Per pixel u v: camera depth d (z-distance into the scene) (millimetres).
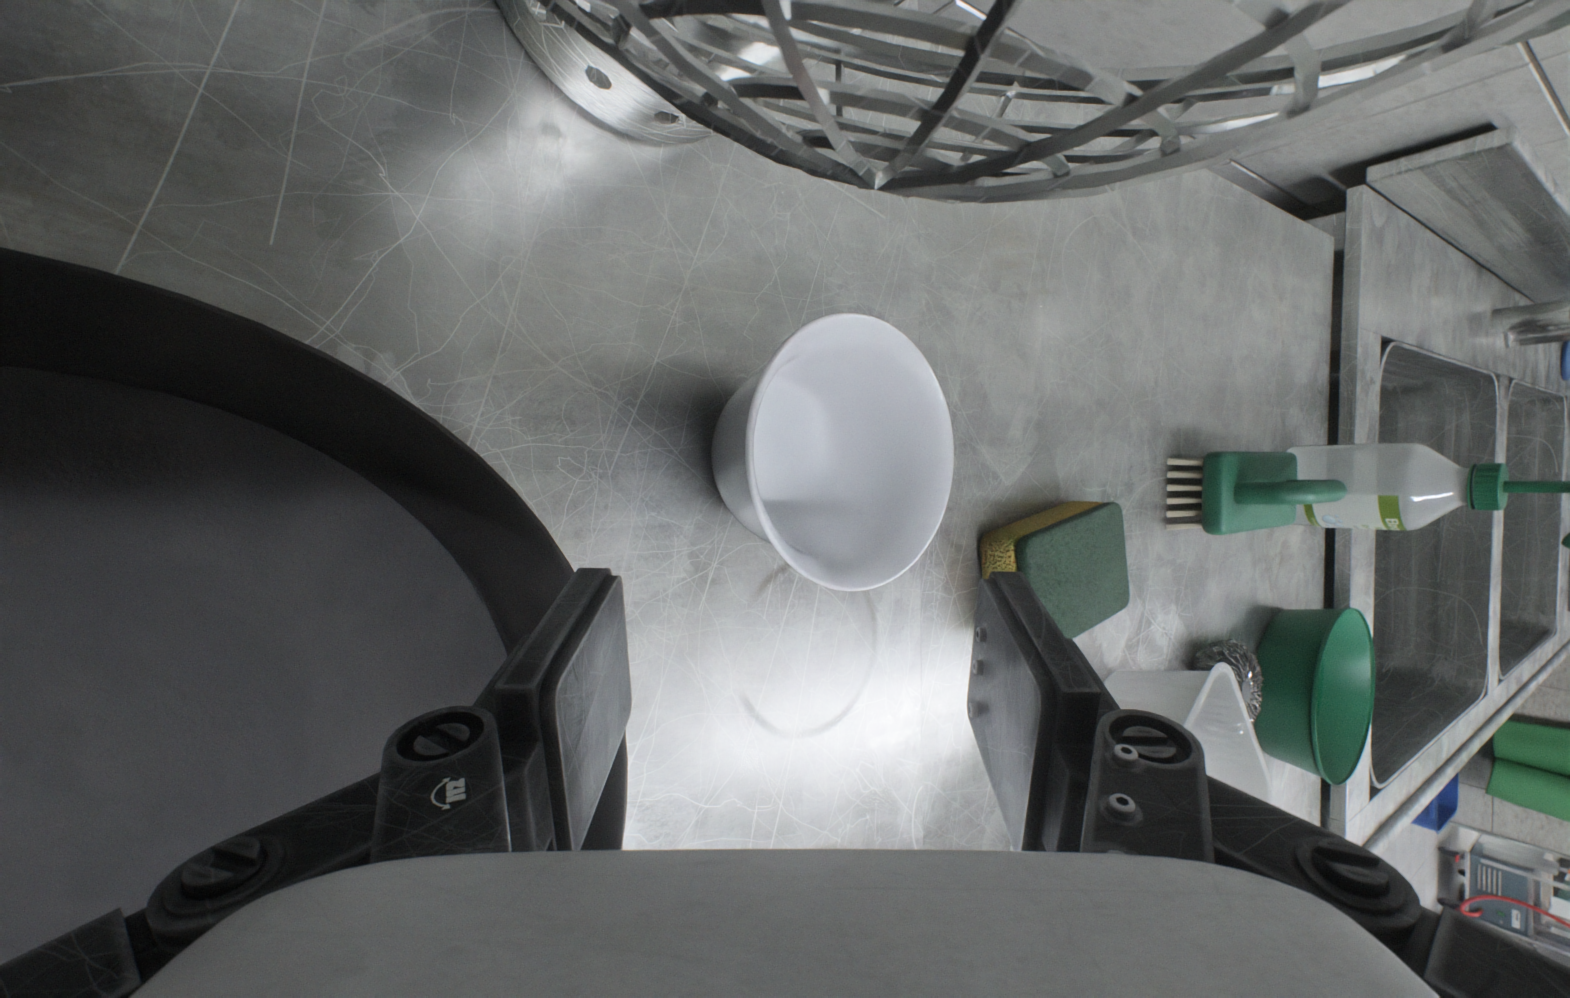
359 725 195
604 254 237
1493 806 2607
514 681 95
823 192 292
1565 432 1516
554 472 229
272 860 77
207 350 153
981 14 471
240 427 177
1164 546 524
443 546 205
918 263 328
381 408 164
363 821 83
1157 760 88
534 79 221
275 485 182
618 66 206
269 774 183
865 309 309
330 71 190
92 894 165
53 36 161
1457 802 2640
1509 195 742
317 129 189
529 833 94
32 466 157
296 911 58
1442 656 1175
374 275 197
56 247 161
